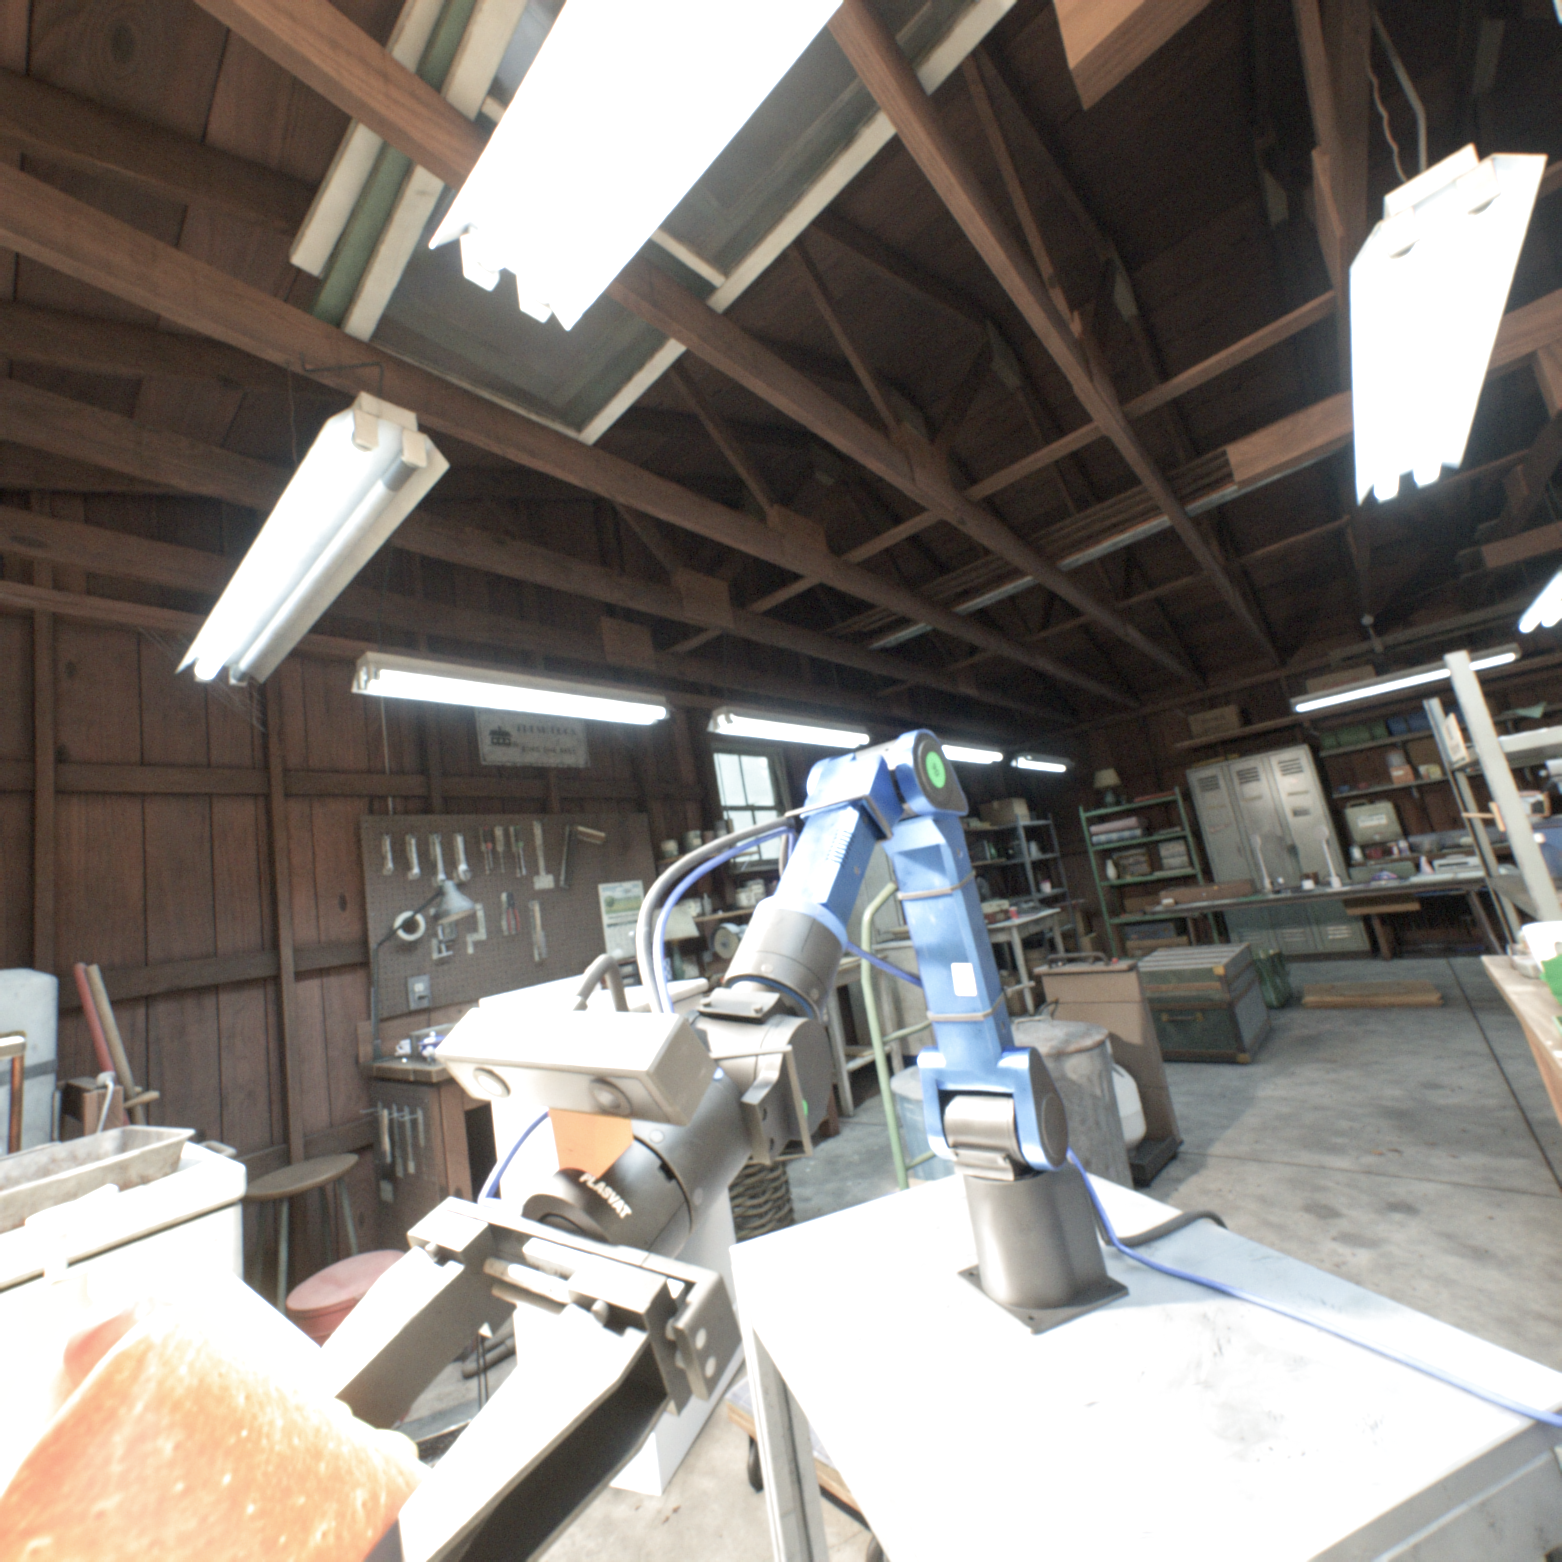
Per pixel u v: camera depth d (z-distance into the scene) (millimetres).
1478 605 5453
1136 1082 2820
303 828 2750
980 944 549
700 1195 285
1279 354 4117
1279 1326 461
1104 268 3301
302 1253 2375
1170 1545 334
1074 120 2650
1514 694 5650
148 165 1471
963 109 2357
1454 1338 435
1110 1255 564
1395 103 3164
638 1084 234
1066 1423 408
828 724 3960
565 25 707
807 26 734
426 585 3379
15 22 1287
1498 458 3851
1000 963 6954
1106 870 7464
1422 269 1273
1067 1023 2568
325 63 1116
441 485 3209
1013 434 4694
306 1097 2555
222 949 2474
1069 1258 519
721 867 4304
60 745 2292
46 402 1743
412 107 1223
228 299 1517
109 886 2298
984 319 3834
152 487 2380
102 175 1430
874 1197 2817
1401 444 1864
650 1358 212
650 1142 284
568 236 895
